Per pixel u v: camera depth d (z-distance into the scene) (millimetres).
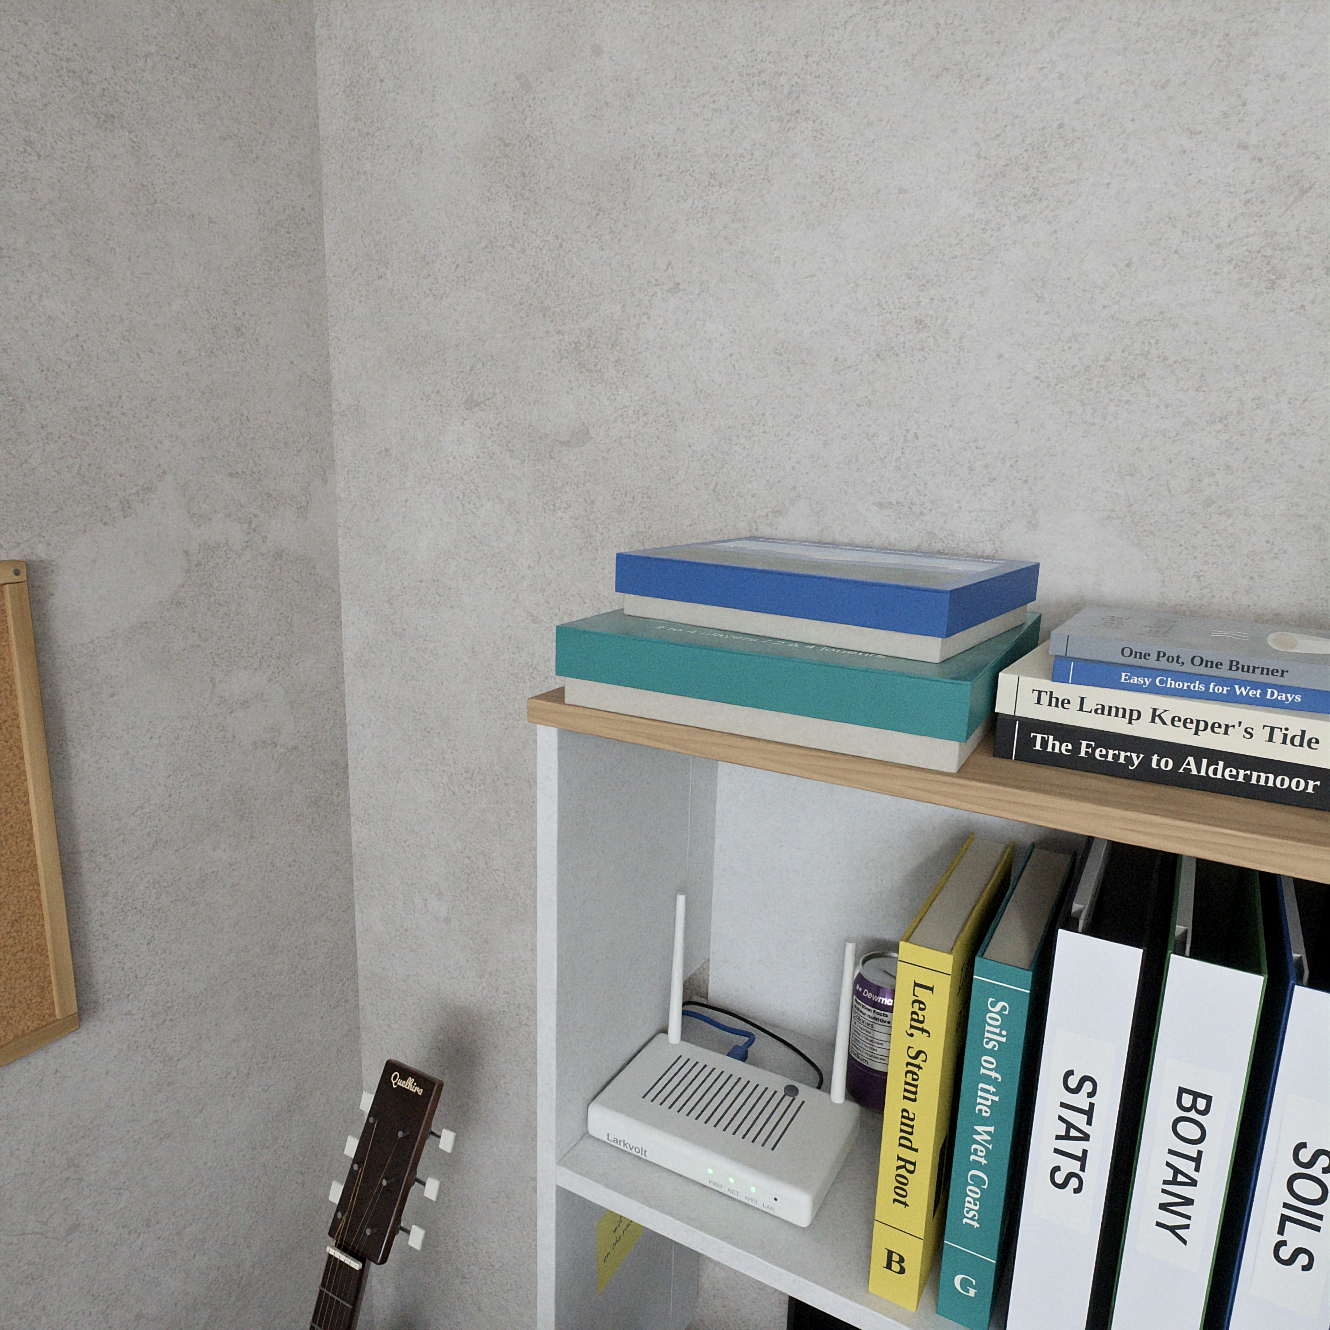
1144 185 689
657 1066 816
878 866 851
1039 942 589
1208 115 663
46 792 872
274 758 1110
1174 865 681
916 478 804
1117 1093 522
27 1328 943
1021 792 515
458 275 994
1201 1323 528
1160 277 694
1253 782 510
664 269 881
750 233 836
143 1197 1037
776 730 585
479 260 978
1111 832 496
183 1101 1065
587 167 901
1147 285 699
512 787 1084
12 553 837
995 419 765
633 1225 884
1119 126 690
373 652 1153
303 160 1038
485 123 946
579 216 914
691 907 903
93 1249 993
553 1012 718
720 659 590
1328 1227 484
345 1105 1288
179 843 1017
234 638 1042
